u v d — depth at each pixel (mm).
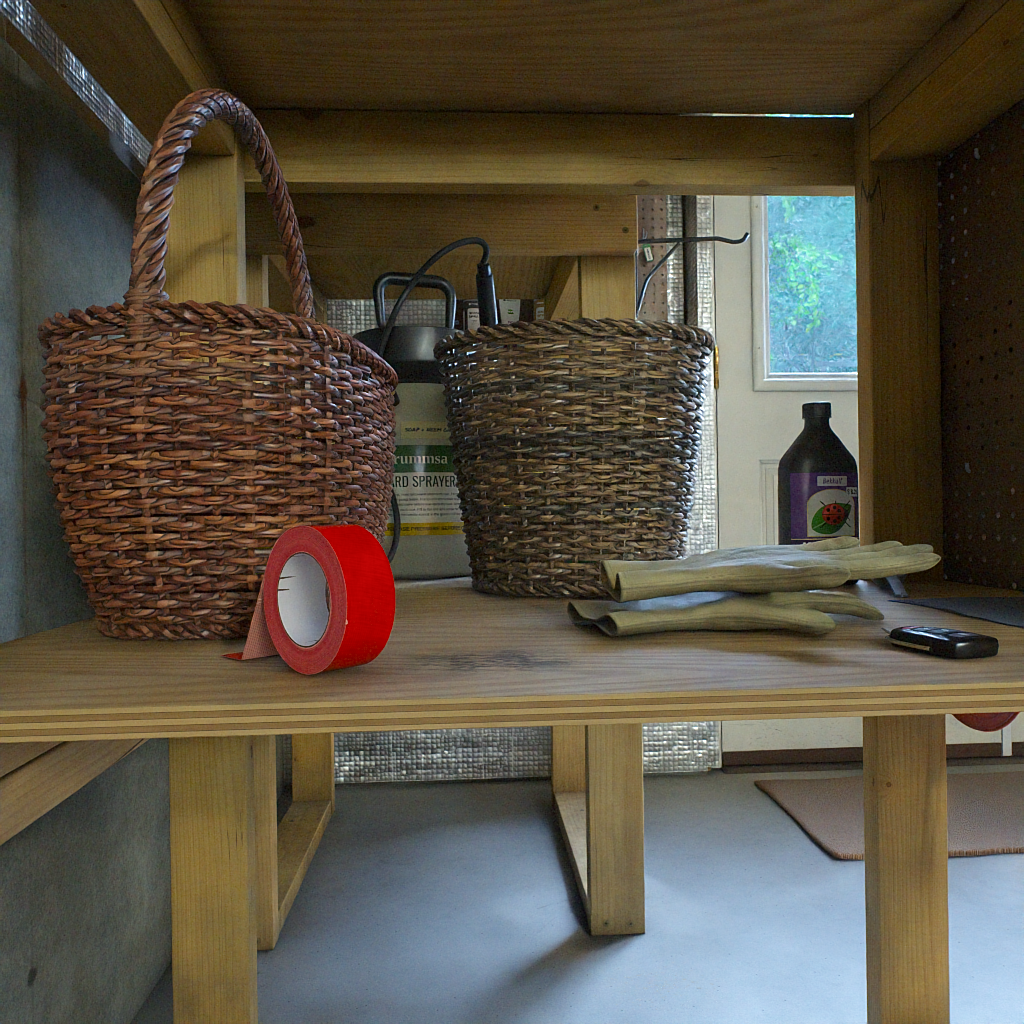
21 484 853
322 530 462
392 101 989
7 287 833
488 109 1012
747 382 2145
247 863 964
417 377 1155
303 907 1429
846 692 420
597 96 985
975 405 946
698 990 1164
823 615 569
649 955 1258
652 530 875
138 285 569
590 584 864
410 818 1839
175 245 957
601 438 838
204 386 570
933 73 865
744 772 2119
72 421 578
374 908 1421
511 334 840
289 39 857
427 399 1157
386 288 1807
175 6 765
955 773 2090
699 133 1032
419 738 2060
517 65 914
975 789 1937
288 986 1190
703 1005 1129
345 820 1833
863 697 421
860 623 646
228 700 410
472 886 1499
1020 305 867
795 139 1039
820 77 949
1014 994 1143
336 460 659
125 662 523
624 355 832
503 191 1044
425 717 408
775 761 2147
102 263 1054
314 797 1856
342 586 445
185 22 793
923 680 431
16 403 846
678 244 1340
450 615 738
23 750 485
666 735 2097
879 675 446
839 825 1734
